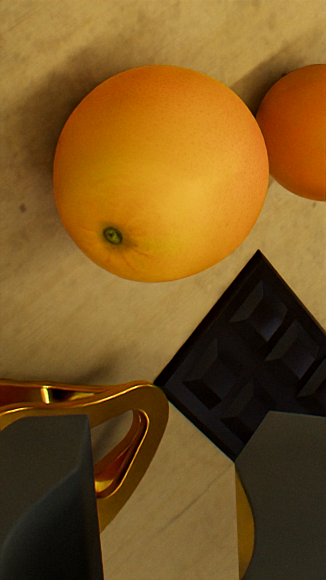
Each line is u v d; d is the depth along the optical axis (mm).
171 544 516
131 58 441
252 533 198
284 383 532
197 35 459
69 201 392
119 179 383
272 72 489
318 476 209
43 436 226
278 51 488
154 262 390
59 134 428
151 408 456
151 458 462
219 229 392
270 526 192
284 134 457
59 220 437
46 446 222
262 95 488
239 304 502
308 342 533
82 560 217
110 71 436
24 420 234
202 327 494
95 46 429
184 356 489
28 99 416
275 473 210
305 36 496
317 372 544
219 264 495
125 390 446
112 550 494
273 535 190
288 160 459
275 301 513
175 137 387
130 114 391
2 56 405
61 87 424
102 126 392
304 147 454
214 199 388
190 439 508
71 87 427
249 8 472
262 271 506
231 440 519
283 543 188
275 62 488
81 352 458
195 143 388
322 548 186
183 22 453
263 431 227
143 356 479
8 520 194
